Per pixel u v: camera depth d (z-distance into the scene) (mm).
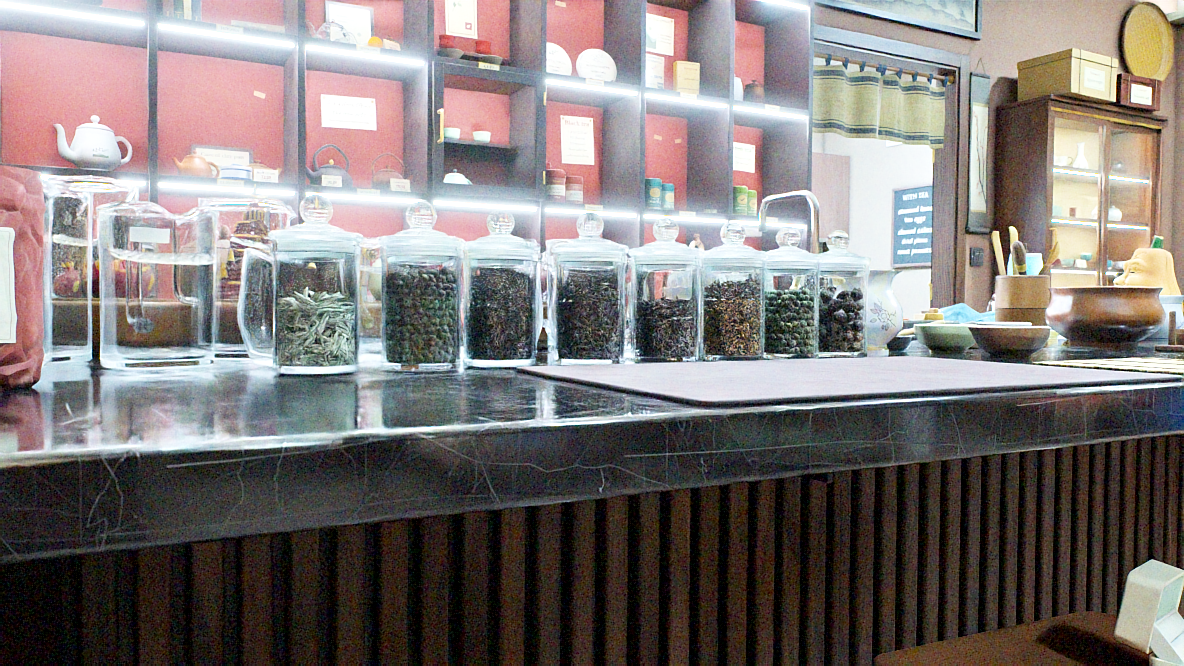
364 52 2523
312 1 2710
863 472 974
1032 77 4109
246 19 2622
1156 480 1246
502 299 734
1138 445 1230
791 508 927
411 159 2771
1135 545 1235
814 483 941
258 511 342
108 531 318
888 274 986
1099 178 4236
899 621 1016
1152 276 1719
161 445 328
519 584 780
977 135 4167
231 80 2607
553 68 2963
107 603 627
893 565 1001
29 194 533
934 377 629
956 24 4081
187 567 655
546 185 2865
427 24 2608
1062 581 1150
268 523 344
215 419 398
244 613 672
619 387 546
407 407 451
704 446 442
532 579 797
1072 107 4074
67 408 435
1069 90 3953
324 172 2577
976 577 1069
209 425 378
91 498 315
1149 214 4441
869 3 3819
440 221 2924
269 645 682
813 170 7040
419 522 740
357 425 382
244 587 672
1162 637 754
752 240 3543
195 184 2323
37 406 443
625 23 3050
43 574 509
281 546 699
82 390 525
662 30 3312
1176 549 1276
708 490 875
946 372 680
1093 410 593
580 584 810
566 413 430
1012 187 4159
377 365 762
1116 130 4516
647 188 3036
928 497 1026
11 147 2354
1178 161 4944
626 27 3044
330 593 718
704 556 875
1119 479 1204
